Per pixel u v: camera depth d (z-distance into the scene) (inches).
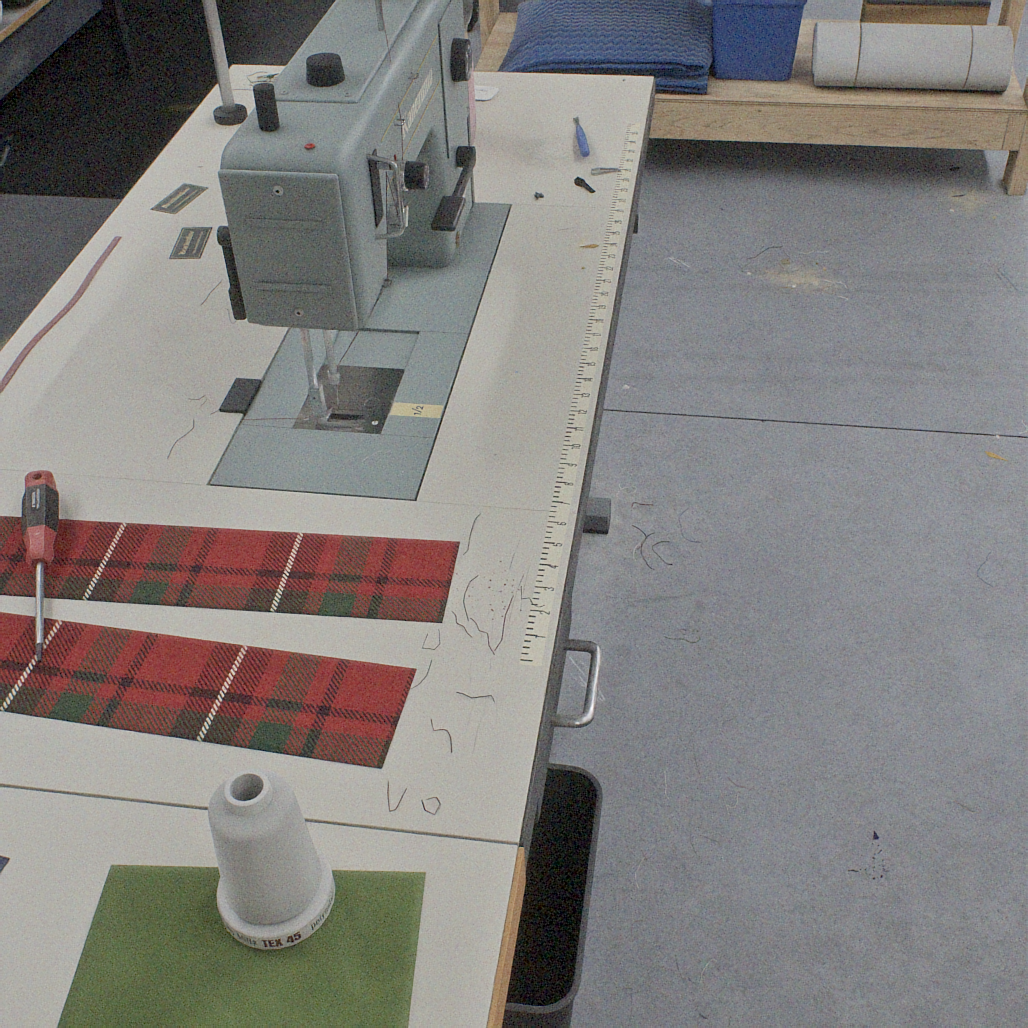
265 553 39.60
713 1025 58.44
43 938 29.80
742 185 120.81
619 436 92.05
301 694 35.17
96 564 39.48
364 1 45.40
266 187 36.54
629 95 65.02
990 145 114.71
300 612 37.59
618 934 62.08
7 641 37.09
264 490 42.00
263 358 47.92
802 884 63.82
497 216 55.74
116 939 29.64
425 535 40.05
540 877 59.65
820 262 109.58
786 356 99.01
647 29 119.11
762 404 94.39
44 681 35.86
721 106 116.16
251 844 27.18
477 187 57.88
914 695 72.83
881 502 85.60
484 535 39.95
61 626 37.48
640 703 73.07
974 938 61.28
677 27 119.74
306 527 40.53
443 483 41.96
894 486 86.81
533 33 121.10
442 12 46.77
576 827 56.78
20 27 124.55
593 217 55.37
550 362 47.07
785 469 88.58
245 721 34.51
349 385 46.40
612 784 68.84
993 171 121.23
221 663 36.15
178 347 48.69
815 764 69.39
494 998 28.33
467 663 35.89
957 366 97.22
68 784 33.16
